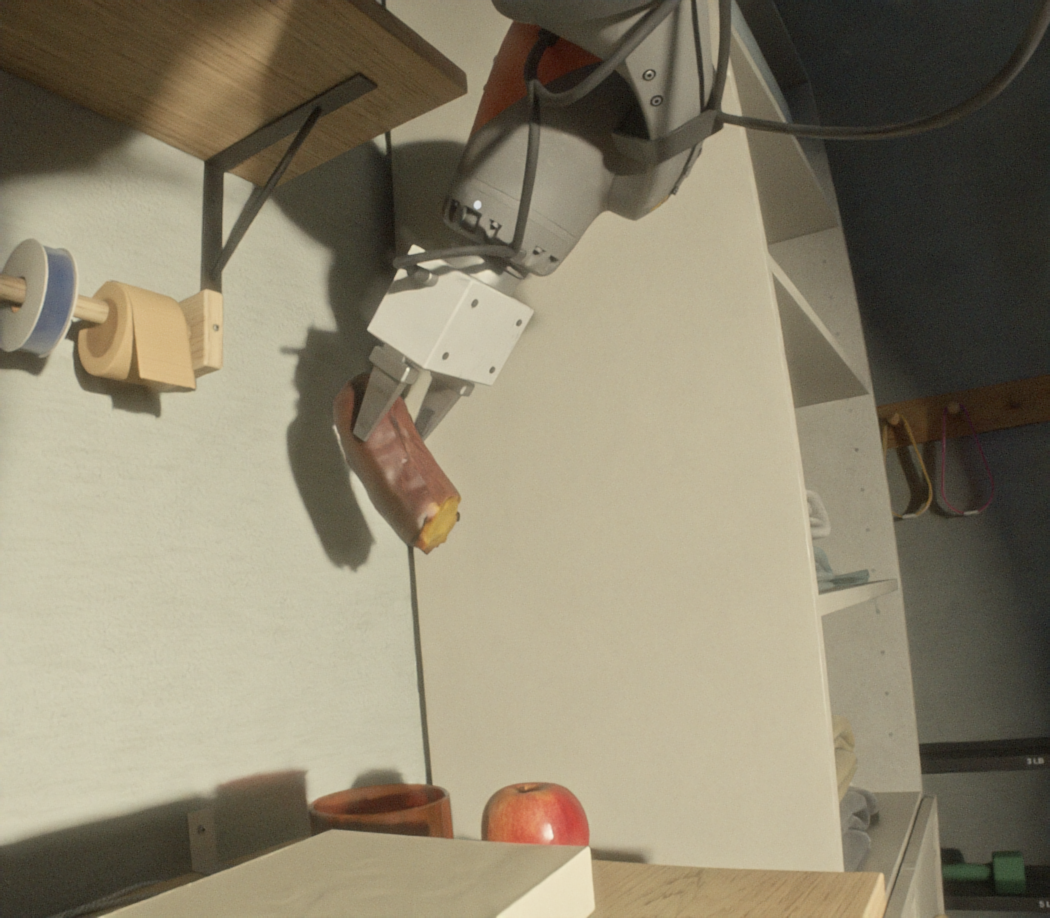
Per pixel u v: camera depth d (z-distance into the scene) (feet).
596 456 2.463
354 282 2.822
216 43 1.792
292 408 2.479
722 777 2.170
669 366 2.365
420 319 1.845
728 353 2.275
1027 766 3.899
